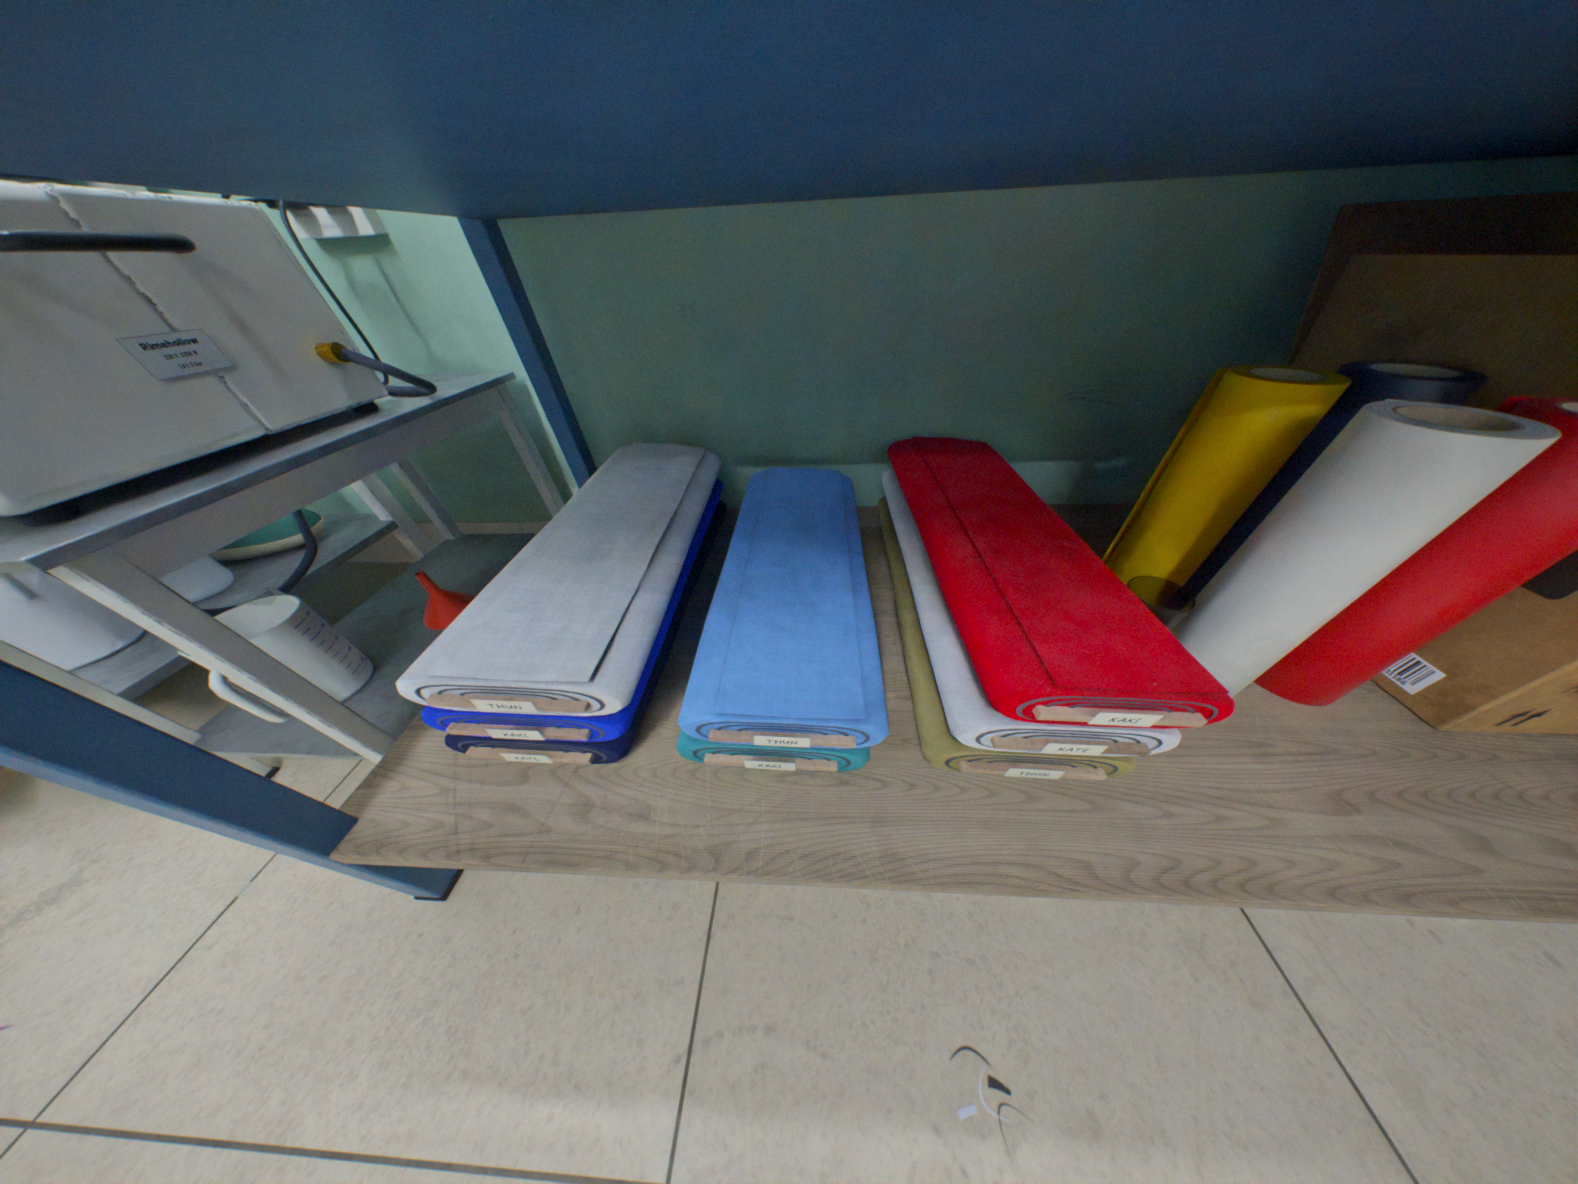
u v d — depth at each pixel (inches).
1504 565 11.90
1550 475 10.73
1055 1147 12.74
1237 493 15.93
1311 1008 14.79
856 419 28.62
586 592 15.75
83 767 9.35
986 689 12.22
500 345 26.50
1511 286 13.65
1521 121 10.78
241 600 25.76
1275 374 15.23
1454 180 19.55
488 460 32.19
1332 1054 13.95
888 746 16.30
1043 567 15.64
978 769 14.31
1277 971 15.56
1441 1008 14.66
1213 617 15.53
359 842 14.32
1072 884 12.57
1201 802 14.23
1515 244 18.81
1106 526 28.10
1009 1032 14.63
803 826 14.15
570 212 19.24
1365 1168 12.24
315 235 22.32
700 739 14.88
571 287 24.17
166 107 5.72
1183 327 24.05
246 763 22.26
